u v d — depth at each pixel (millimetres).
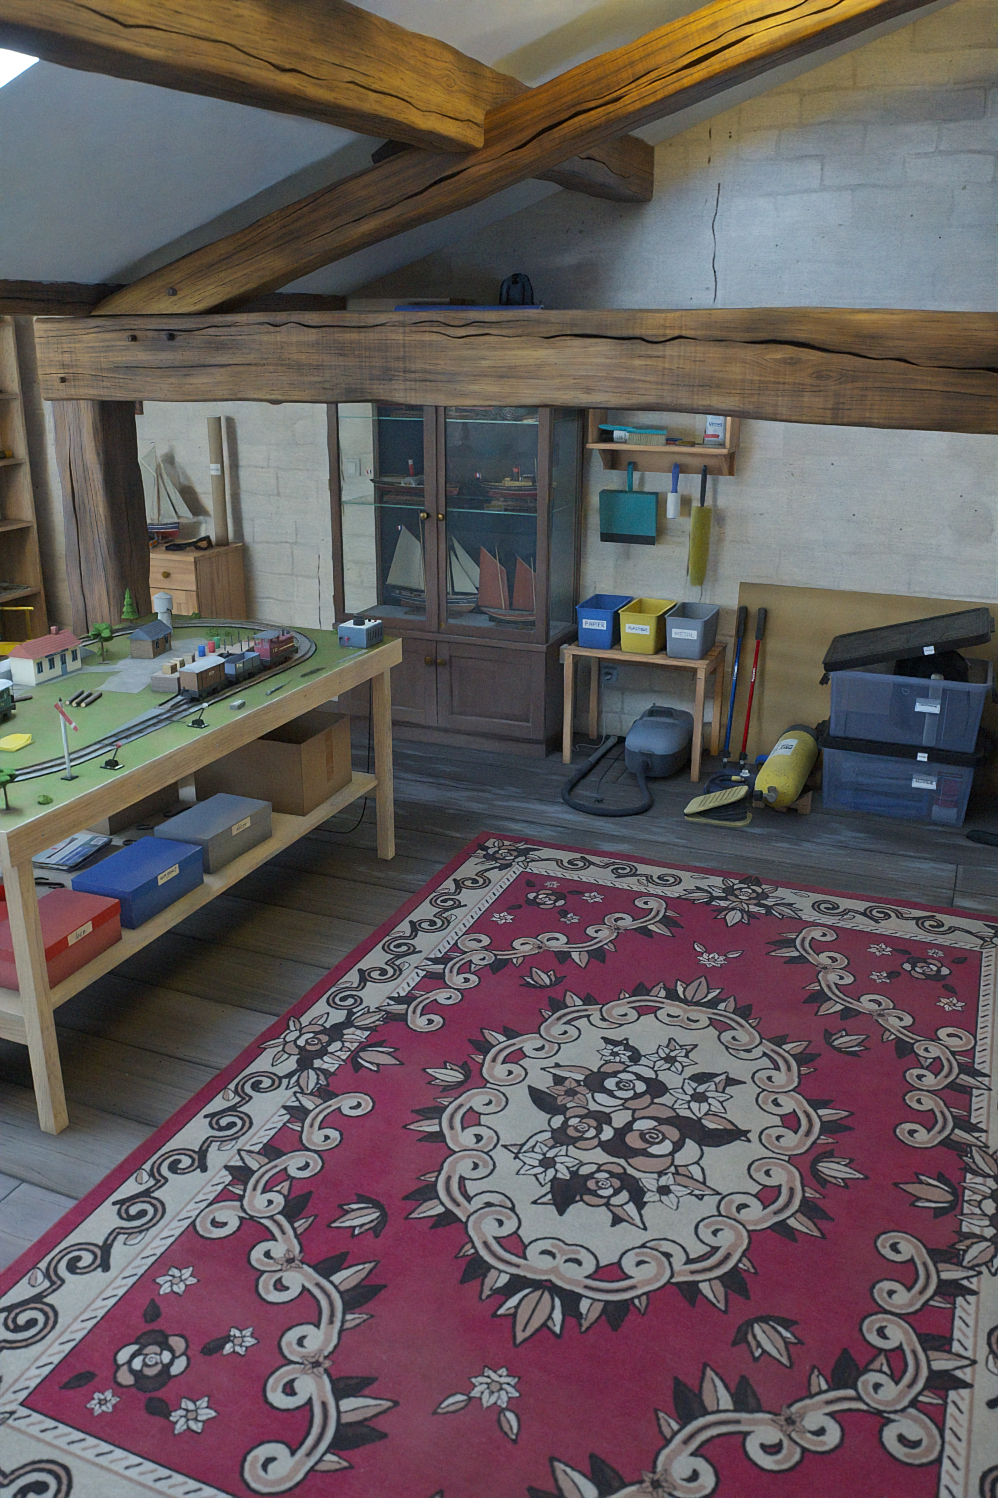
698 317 3140
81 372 3938
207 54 2142
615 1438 1993
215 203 3564
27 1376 2102
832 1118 2824
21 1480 1905
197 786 3914
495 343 3374
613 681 5371
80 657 3759
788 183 4526
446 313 3410
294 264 3595
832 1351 2166
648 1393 2081
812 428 4768
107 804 2744
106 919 2962
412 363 3486
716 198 4640
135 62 2013
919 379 2982
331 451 5110
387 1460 1951
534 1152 2705
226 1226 2472
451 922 3761
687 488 5034
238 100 2438
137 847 3306
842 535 4843
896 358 3005
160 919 3140
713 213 4660
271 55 2315
